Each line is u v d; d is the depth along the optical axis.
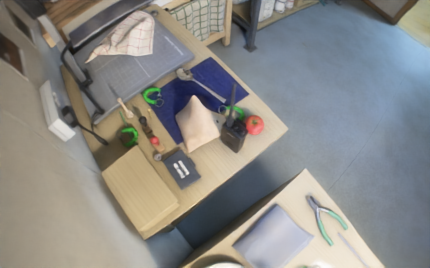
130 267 0.365
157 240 0.713
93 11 1.281
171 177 0.656
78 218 0.318
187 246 1.138
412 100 1.693
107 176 0.576
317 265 0.471
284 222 0.510
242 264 0.482
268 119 0.731
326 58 1.818
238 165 0.672
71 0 0.786
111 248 0.358
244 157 0.682
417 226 1.225
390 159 1.452
